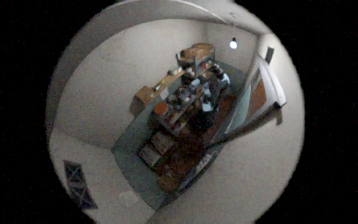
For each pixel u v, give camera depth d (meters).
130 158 1.525
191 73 1.407
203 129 2.200
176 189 1.085
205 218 0.113
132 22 0.221
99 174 0.483
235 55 1.157
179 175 1.758
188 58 1.154
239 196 0.112
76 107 0.368
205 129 2.185
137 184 0.930
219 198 0.201
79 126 0.469
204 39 1.268
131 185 0.806
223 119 2.178
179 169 1.840
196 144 2.058
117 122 1.059
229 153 0.544
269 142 0.144
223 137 0.977
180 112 1.592
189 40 1.056
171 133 2.357
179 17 0.431
